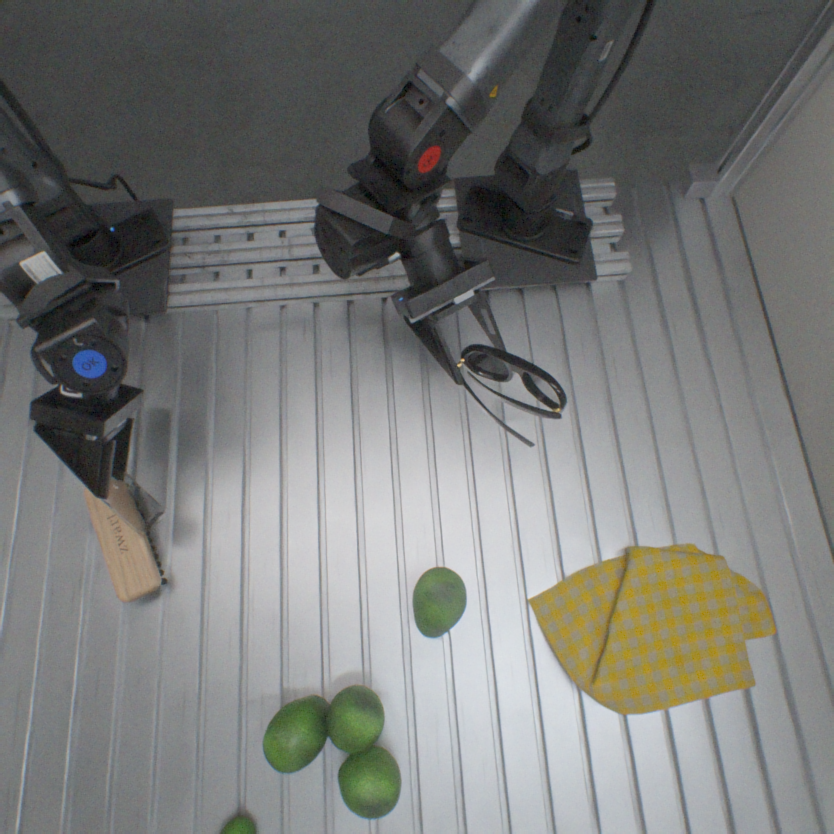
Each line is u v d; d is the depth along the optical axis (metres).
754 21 1.904
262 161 1.765
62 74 1.878
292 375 0.791
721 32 1.892
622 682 0.662
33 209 0.514
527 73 1.852
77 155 1.781
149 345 0.807
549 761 0.649
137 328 0.815
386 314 0.830
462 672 0.678
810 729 0.655
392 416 0.784
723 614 0.680
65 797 0.647
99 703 0.673
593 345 0.798
